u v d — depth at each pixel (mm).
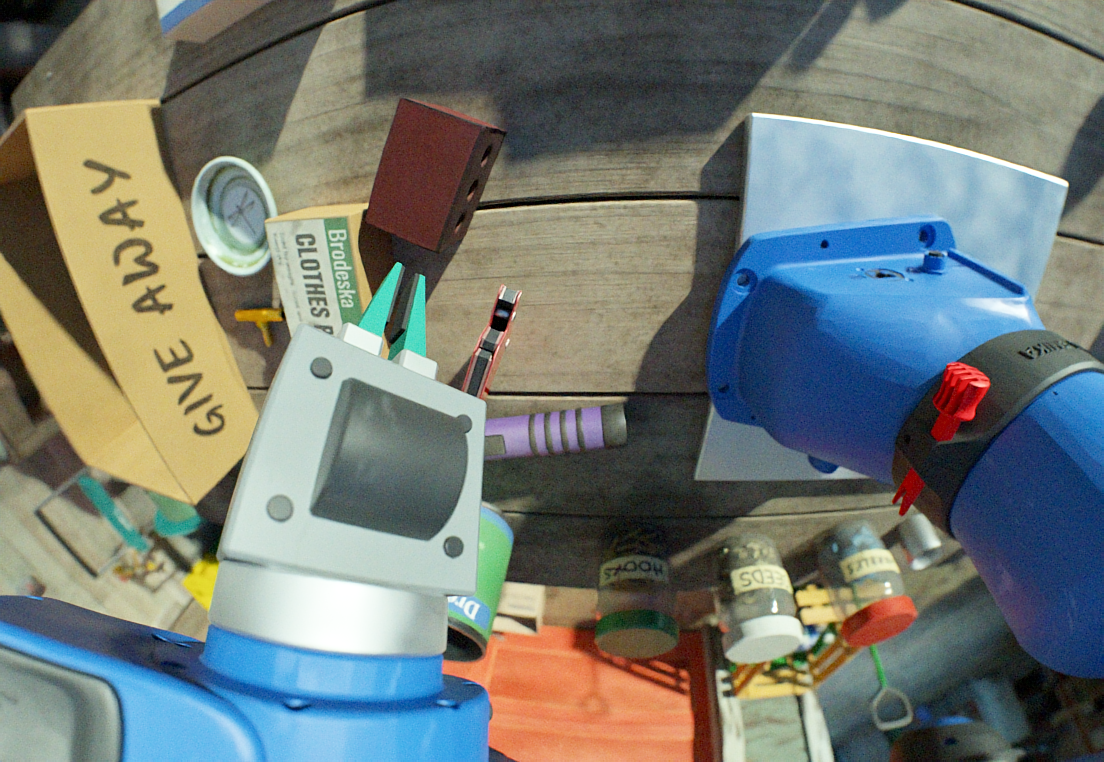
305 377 96
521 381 314
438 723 61
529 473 363
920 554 308
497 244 262
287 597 68
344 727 50
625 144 217
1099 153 119
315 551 79
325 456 86
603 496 364
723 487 336
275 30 201
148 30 199
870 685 2336
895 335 151
